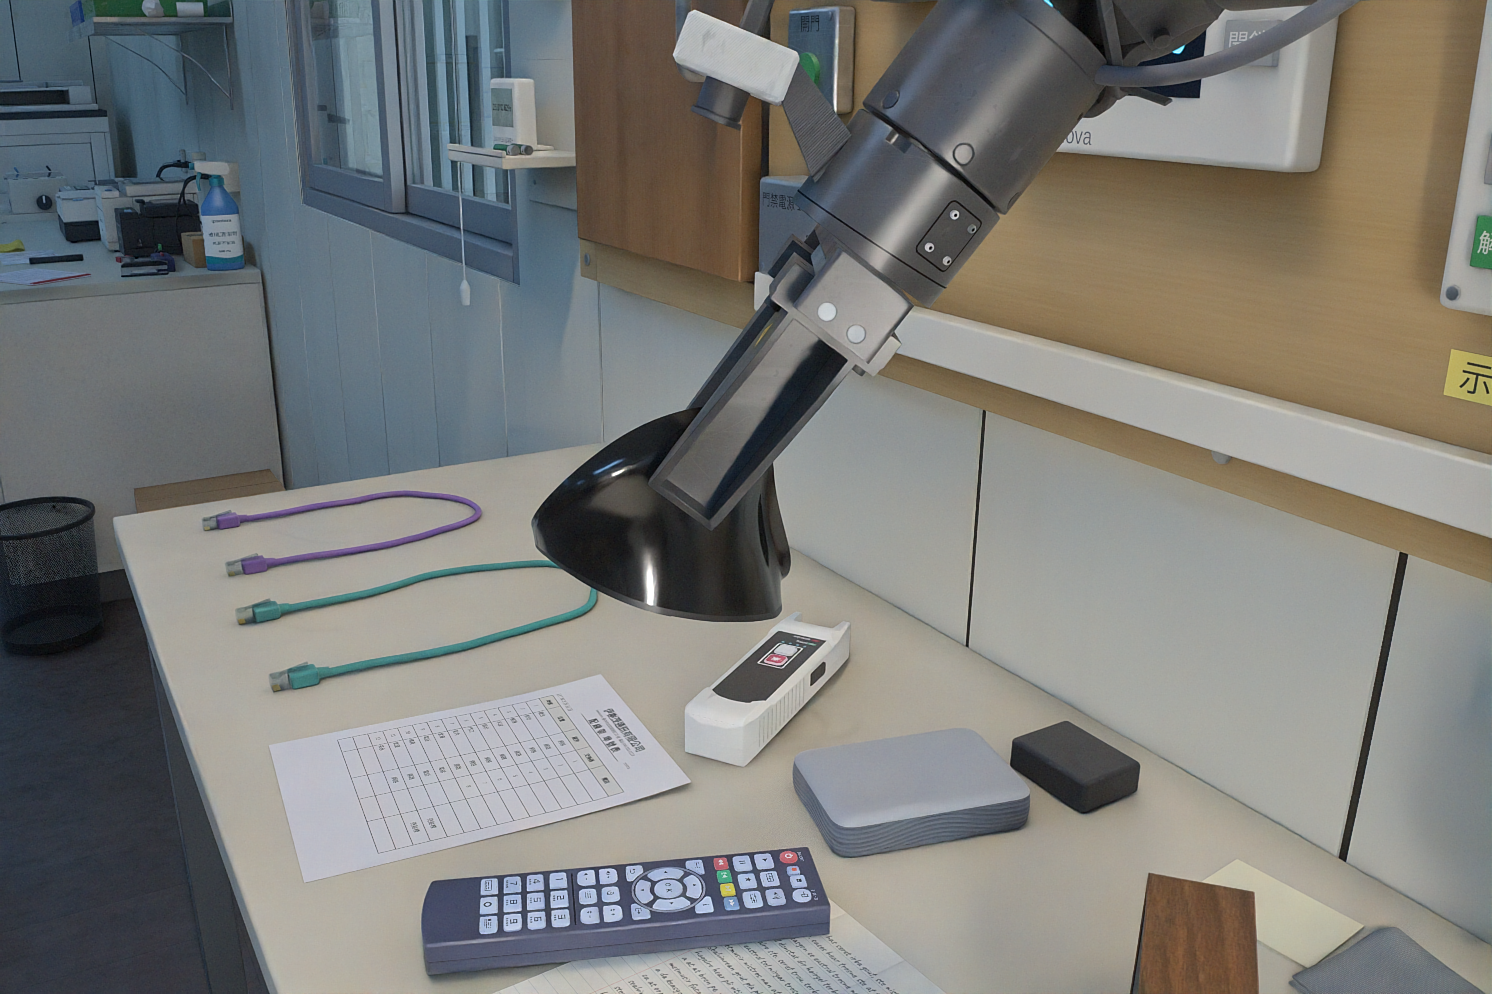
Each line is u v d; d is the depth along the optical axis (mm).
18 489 2778
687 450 379
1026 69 363
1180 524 704
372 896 604
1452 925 585
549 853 641
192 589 961
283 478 3143
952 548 885
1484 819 572
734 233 971
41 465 2790
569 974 553
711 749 727
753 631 901
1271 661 665
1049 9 358
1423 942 573
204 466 2981
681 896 574
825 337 354
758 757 735
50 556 2616
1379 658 611
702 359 1156
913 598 934
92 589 2933
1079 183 689
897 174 374
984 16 364
